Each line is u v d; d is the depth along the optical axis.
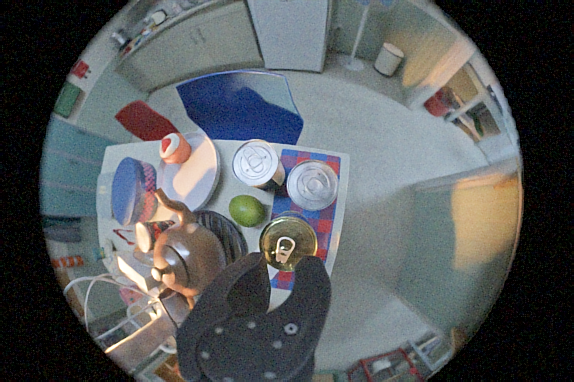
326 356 0.814
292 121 0.405
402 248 0.894
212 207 0.302
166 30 0.436
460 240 0.371
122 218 0.239
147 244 0.205
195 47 0.768
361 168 0.996
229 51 0.894
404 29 0.433
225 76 0.287
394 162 0.971
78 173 0.415
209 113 0.439
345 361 0.764
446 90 0.754
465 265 0.264
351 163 1.007
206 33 0.633
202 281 0.169
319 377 0.641
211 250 0.199
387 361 0.534
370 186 0.977
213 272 0.187
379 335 0.783
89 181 0.586
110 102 0.747
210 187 0.294
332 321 0.884
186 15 0.358
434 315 0.301
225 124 0.508
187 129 1.181
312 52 0.849
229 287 0.076
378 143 0.999
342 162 0.285
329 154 0.289
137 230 0.212
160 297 0.171
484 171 0.226
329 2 0.339
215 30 0.622
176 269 0.150
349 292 0.907
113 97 0.761
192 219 0.238
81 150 0.412
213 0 0.298
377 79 1.054
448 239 0.479
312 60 0.941
